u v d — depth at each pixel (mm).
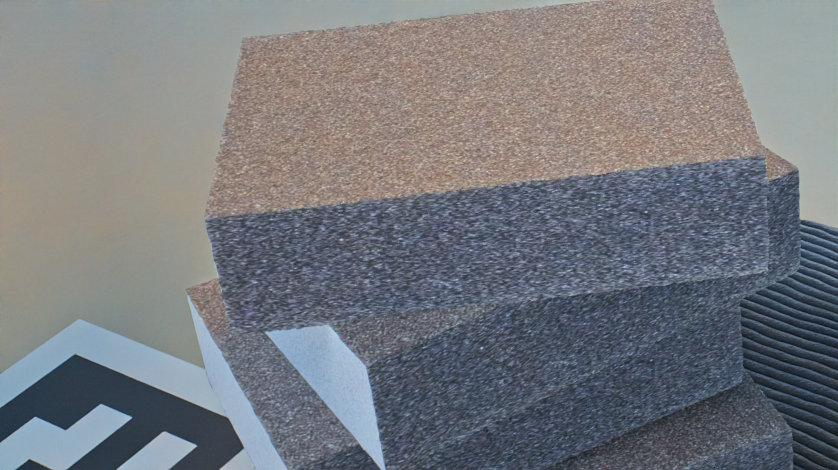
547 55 327
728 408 347
